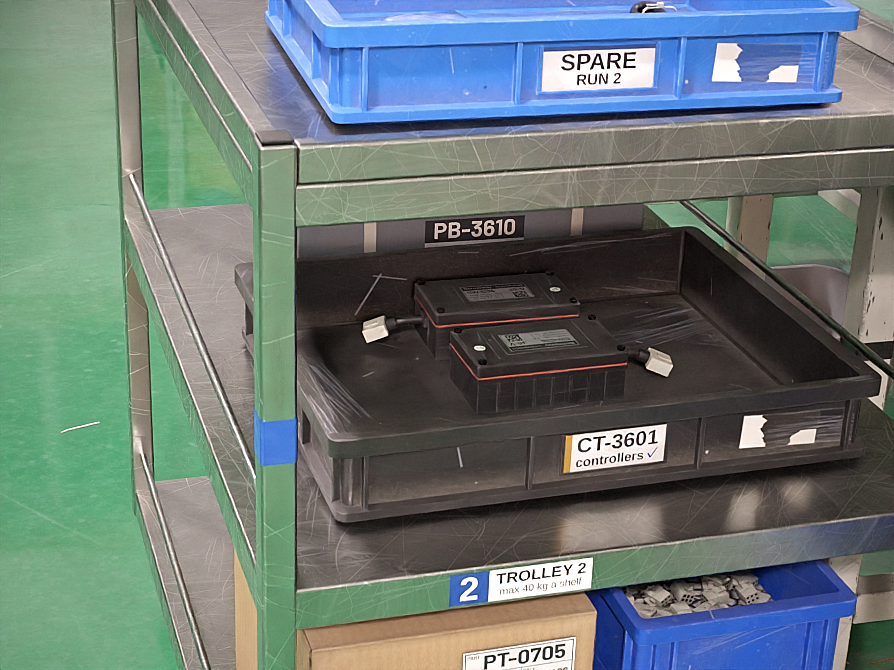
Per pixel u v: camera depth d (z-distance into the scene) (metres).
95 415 2.581
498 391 1.483
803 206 3.528
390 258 1.637
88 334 2.842
